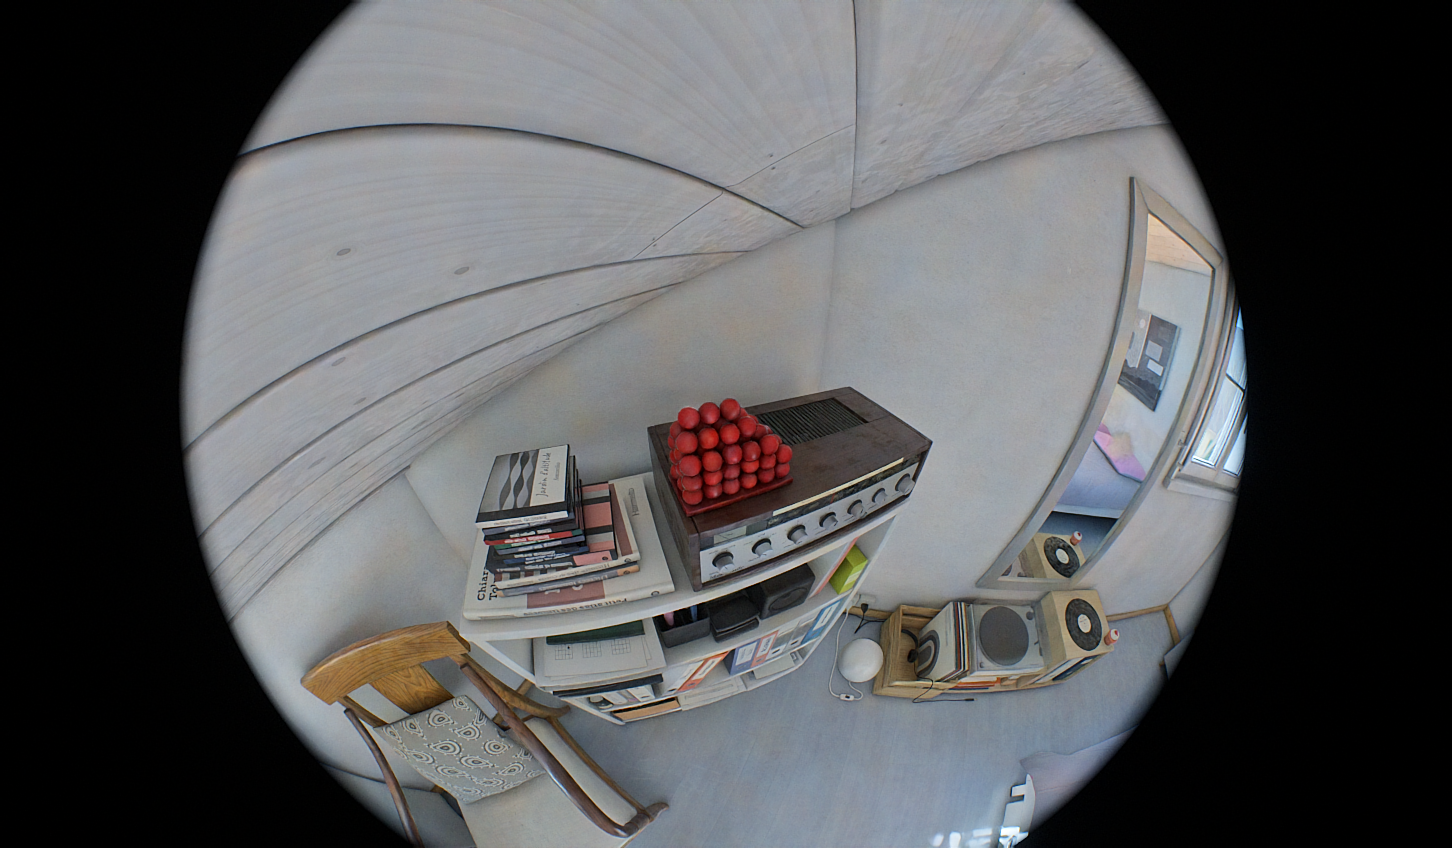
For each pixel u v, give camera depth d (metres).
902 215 0.586
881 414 0.561
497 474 0.373
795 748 0.700
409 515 0.512
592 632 0.494
